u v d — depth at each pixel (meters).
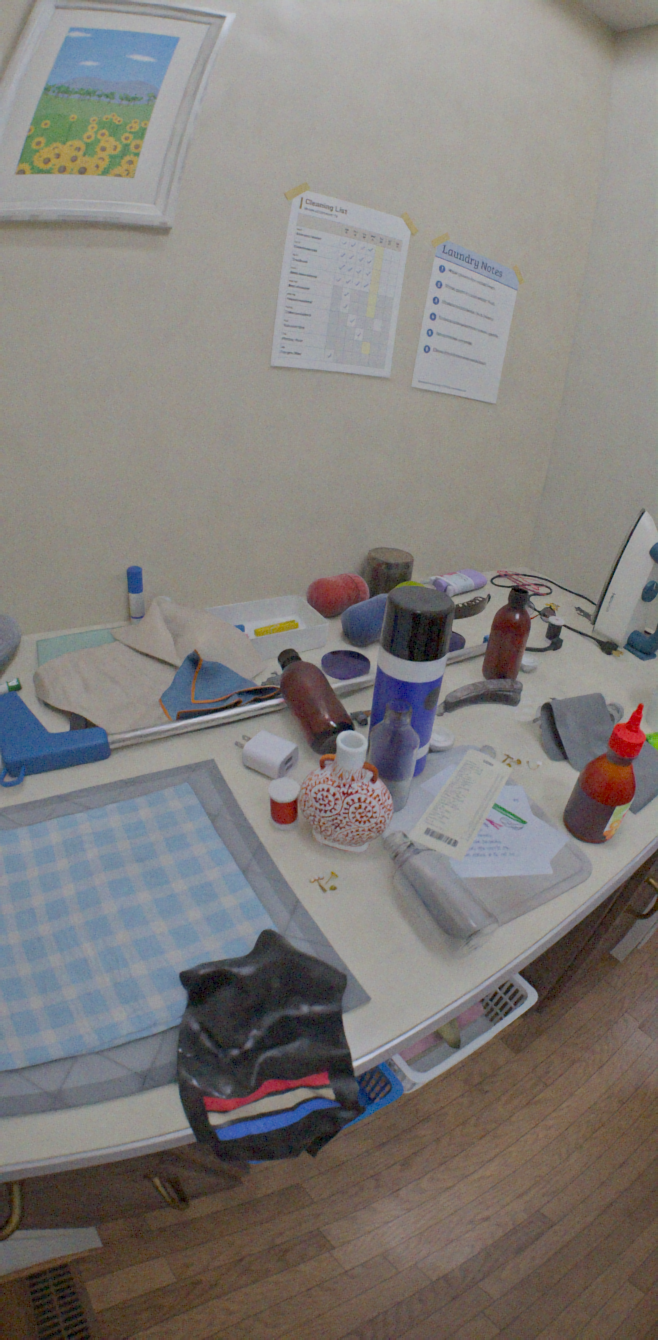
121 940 0.264
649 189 0.828
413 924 0.349
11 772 0.367
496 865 0.413
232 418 0.689
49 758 0.392
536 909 0.375
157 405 0.613
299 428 0.763
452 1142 0.626
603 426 1.039
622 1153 0.574
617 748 0.428
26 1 0.186
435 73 0.598
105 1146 0.123
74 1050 0.172
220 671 0.589
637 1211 0.414
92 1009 0.206
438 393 0.901
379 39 0.514
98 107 0.359
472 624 0.895
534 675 0.758
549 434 1.134
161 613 0.658
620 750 0.426
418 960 0.318
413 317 0.803
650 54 0.691
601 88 0.792
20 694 0.482
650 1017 0.934
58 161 0.371
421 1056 0.809
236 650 0.624
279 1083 0.203
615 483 1.037
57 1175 0.119
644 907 0.965
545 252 0.912
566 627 0.942
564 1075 0.792
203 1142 0.154
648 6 0.577
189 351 0.610
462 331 0.874
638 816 0.495
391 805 0.400
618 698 0.727
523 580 1.091
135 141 0.419
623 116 0.811
